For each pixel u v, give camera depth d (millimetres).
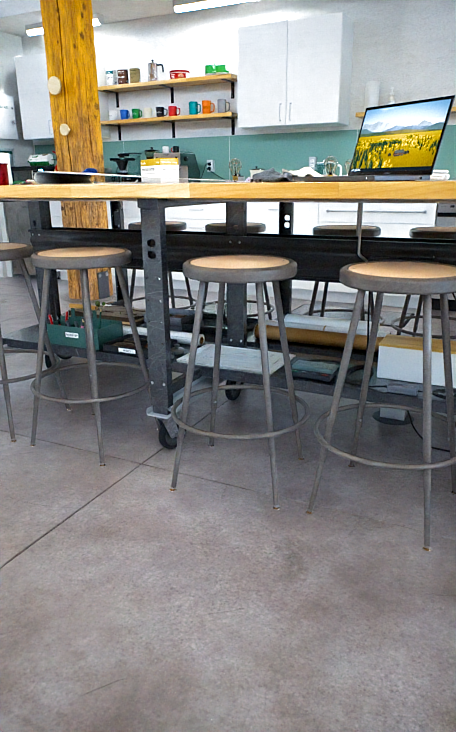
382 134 1953
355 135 4921
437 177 2239
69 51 4411
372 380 2191
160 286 1965
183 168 5408
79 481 1987
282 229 3219
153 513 1789
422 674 1195
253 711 1118
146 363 2506
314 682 1180
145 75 5631
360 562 1547
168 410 2162
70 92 4514
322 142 5060
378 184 1521
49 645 1284
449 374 1721
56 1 4337
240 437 1723
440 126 1769
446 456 2131
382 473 2013
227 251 2518
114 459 2141
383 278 1462
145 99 5705
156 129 5745
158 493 1903
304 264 2381
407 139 1865
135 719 1105
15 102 6188
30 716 1114
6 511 1811
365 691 1158
